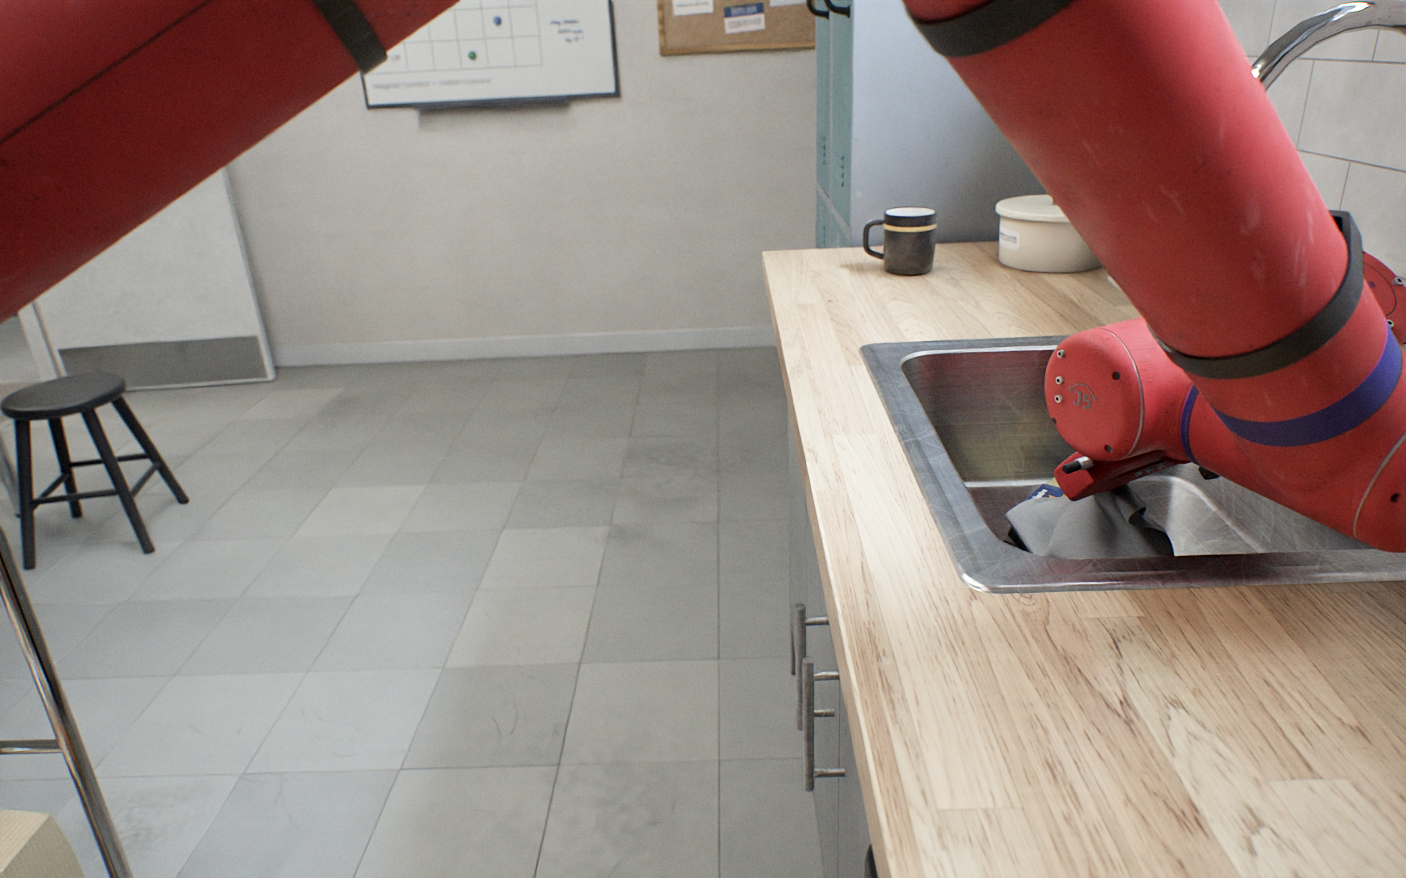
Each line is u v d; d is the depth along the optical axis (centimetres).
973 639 58.0
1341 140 100.4
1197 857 42.3
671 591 227.1
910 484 77.8
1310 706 51.1
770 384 356.1
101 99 35.1
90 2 33.7
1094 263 139.3
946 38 37.7
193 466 310.6
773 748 175.9
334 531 263.8
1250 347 46.6
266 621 223.5
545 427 327.6
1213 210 41.0
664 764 173.4
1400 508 52.3
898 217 138.3
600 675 198.5
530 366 389.5
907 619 60.3
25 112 34.2
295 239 384.1
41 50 33.7
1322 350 46.7
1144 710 51.4
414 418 341.2
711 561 239.3
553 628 215.2
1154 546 95.1
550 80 356.8
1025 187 159.2
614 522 260.8
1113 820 44.5
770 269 149.8
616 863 153.2
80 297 366.9
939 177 158.7
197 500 286.5
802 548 147.1
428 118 364.5
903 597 62.6
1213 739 49.1
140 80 35.4
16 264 37.6
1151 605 60.4
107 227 39.3
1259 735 49.2
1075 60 36.4
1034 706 52.1
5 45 33.3
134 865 157.5
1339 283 45.3
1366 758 47.4
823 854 129.4
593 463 297.7
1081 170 40.7
